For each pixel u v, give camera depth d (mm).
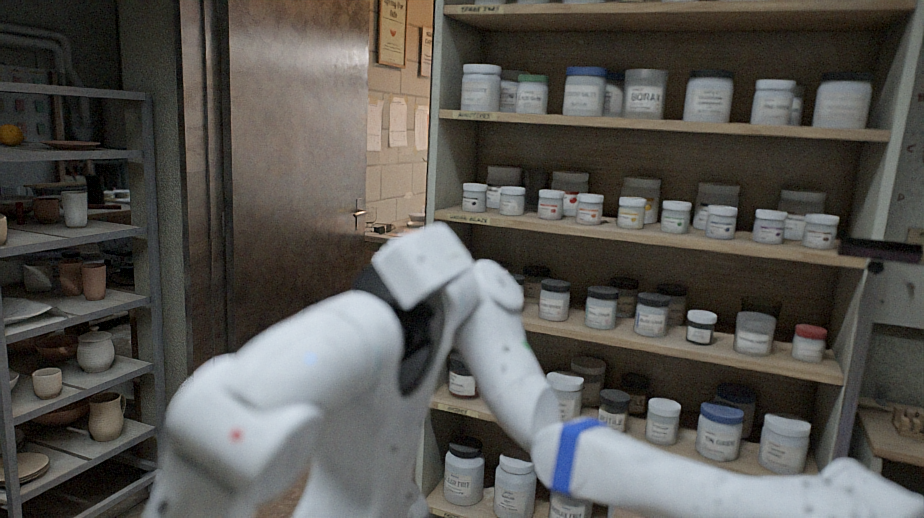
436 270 696
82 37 7198
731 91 1335
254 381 551
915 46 1152
